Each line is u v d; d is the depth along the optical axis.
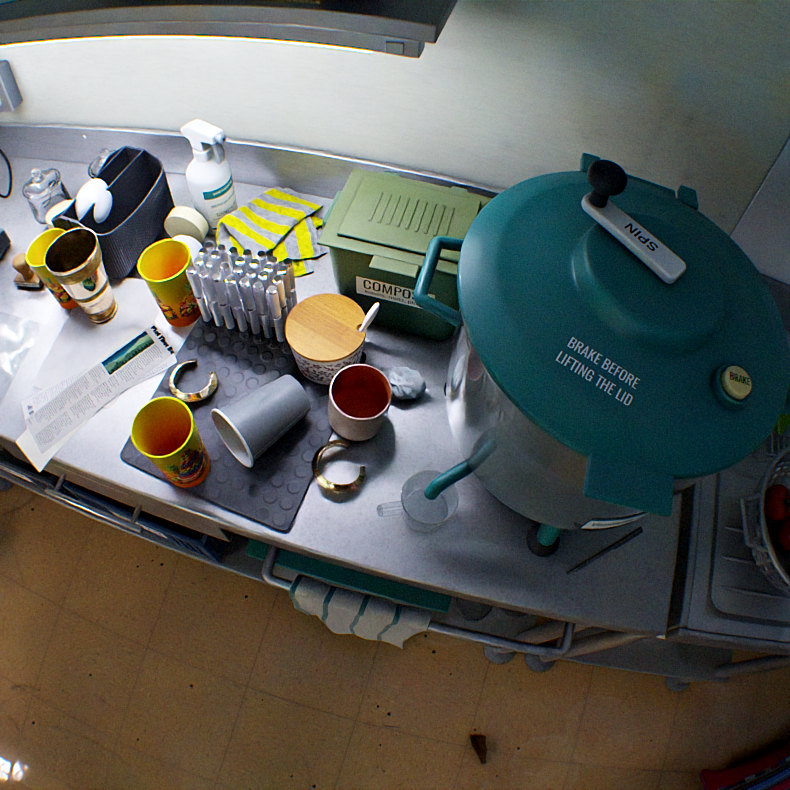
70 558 1.573
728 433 0.462
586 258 0.502
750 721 1.380
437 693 1.457
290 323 0.808
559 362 0.480
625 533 0.770
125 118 0.986
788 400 0.541
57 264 0.803
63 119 1.011
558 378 0.476
